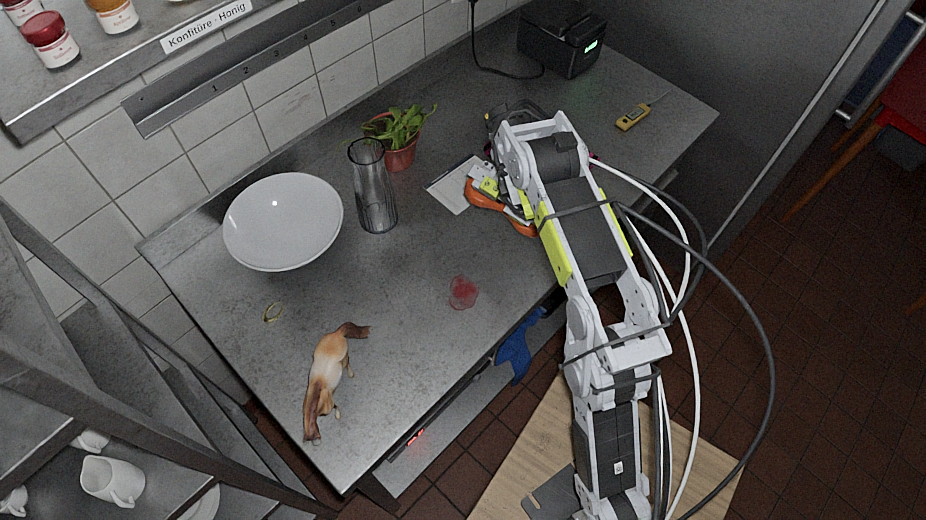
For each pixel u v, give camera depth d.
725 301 1.974
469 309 0.961
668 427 0.538
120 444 0.768
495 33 1.337
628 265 0.505
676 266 1.975
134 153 0.807
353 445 0.827
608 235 0.520
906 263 2.112
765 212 2.214
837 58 1.089
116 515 0.714
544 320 1.684
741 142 1.430
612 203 0.544
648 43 1.442
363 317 0.945
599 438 0.574
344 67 1.050
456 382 0.891
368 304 0.958
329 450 0.821
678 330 1.902
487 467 1.631
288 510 1.359
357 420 0.848
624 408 0.570
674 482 0.793
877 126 1.663
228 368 1.417
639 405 0.857
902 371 1.841
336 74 1.046
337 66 1.034
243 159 1.002
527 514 0.761
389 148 1.051
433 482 1.603
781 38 1.158
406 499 1.572
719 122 1.442
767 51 1.205
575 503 0.765
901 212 2.266
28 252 0.755
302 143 1.070
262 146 1.019
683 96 1.298
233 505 1.045
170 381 1.176
